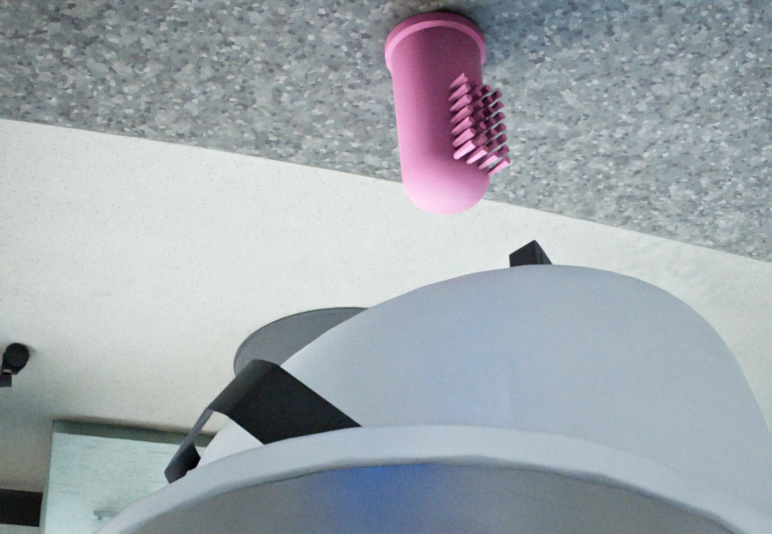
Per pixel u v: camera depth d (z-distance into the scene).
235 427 0.115
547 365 0.095
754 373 2.453
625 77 0.274
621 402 0.090
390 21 0.251
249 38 0.253
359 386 0.102
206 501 0.070
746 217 0.335
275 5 0.243
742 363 2.404
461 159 0.235
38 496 2.836
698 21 0.255
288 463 0.070
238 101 0.274
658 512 0.068
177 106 0.273
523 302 0.106
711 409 0.094
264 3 0.243
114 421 2.479
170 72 0.261
